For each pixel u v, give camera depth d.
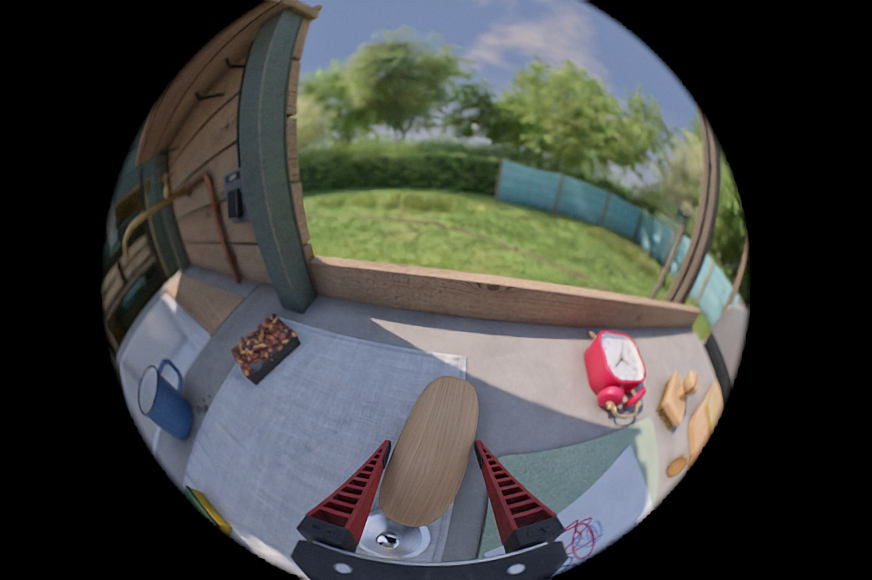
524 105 6.762
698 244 0.167
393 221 4.221
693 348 0.158
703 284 1.627
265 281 0.341
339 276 0.297
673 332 0.229
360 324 0.284
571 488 0.083
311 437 0.142
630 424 0.119
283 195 0.207
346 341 0.255
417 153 7.497
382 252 3.047
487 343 0.265
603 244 4.259
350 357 0.234
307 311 0.296
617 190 6.623
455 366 0.233
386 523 0.074
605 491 0.056
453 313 0.304
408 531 0.069
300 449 0.127
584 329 0.279
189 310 0.240
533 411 0.177
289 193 0.217
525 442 0.148
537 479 0.106
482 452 0.107
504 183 6.439
